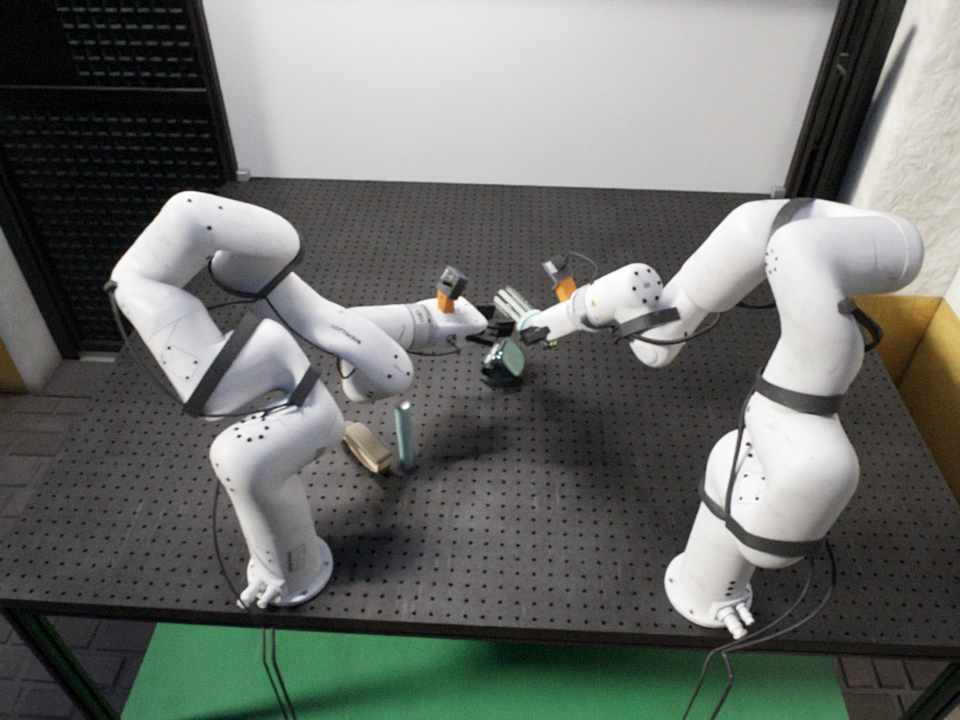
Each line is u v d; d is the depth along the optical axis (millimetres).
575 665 1632
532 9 1740
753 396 862
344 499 1232
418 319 1201
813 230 741
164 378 1448
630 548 1165
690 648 1102
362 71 1857
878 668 1864
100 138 2165
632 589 1111
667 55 1793
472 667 1627
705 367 1486
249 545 1038
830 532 1190
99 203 2312
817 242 732
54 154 2210
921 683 1834
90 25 1950
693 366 1488
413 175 2040
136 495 1234
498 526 1195
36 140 2182
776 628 1064
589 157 1979
